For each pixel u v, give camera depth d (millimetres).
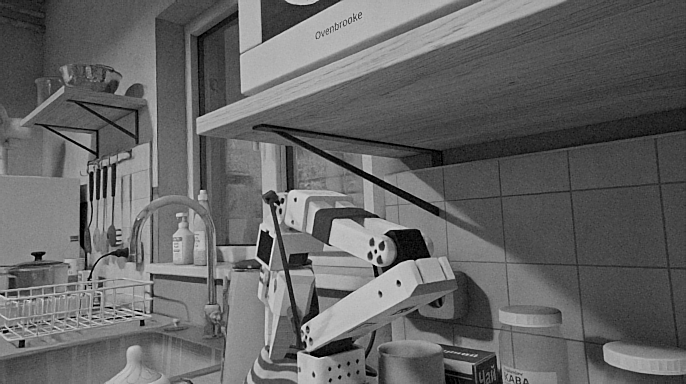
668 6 289
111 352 1237
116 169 1746
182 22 1732
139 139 1758
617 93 482
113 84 1720
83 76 1647
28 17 2782
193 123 1694
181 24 1748
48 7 2737
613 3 280
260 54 522
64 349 1167
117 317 1547
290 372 470
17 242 1964
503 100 487
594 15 295
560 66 388
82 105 1645
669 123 578
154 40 1685
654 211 576
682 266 556
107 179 1799
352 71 397
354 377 403
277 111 492
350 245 354
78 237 2030
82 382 1183
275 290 442
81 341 1218
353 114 519
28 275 1534
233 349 634
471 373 623
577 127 651
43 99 1858
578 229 636
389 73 385
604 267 612
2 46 2683
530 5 289
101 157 1879
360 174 665
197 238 1384
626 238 596
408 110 511
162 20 1704
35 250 2004
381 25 395
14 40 2724
